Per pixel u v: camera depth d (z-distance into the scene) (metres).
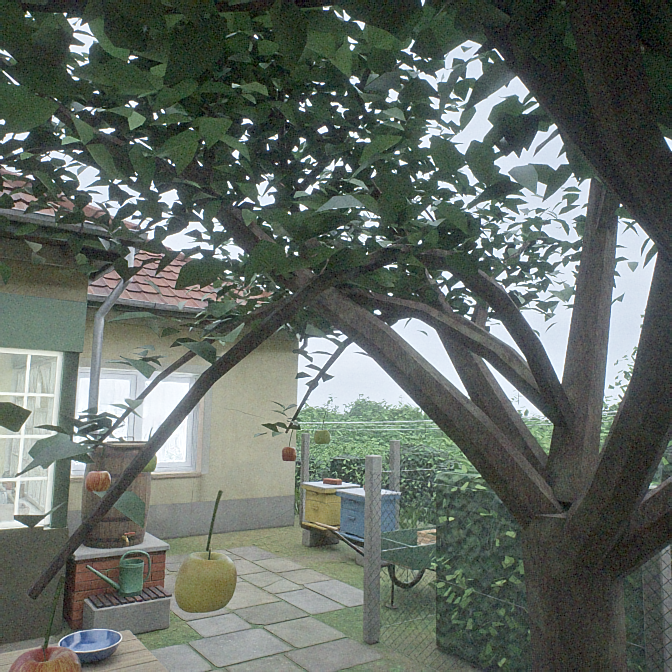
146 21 0.684
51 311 4.798
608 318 1.850
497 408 1.959
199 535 8.386
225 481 8.670
